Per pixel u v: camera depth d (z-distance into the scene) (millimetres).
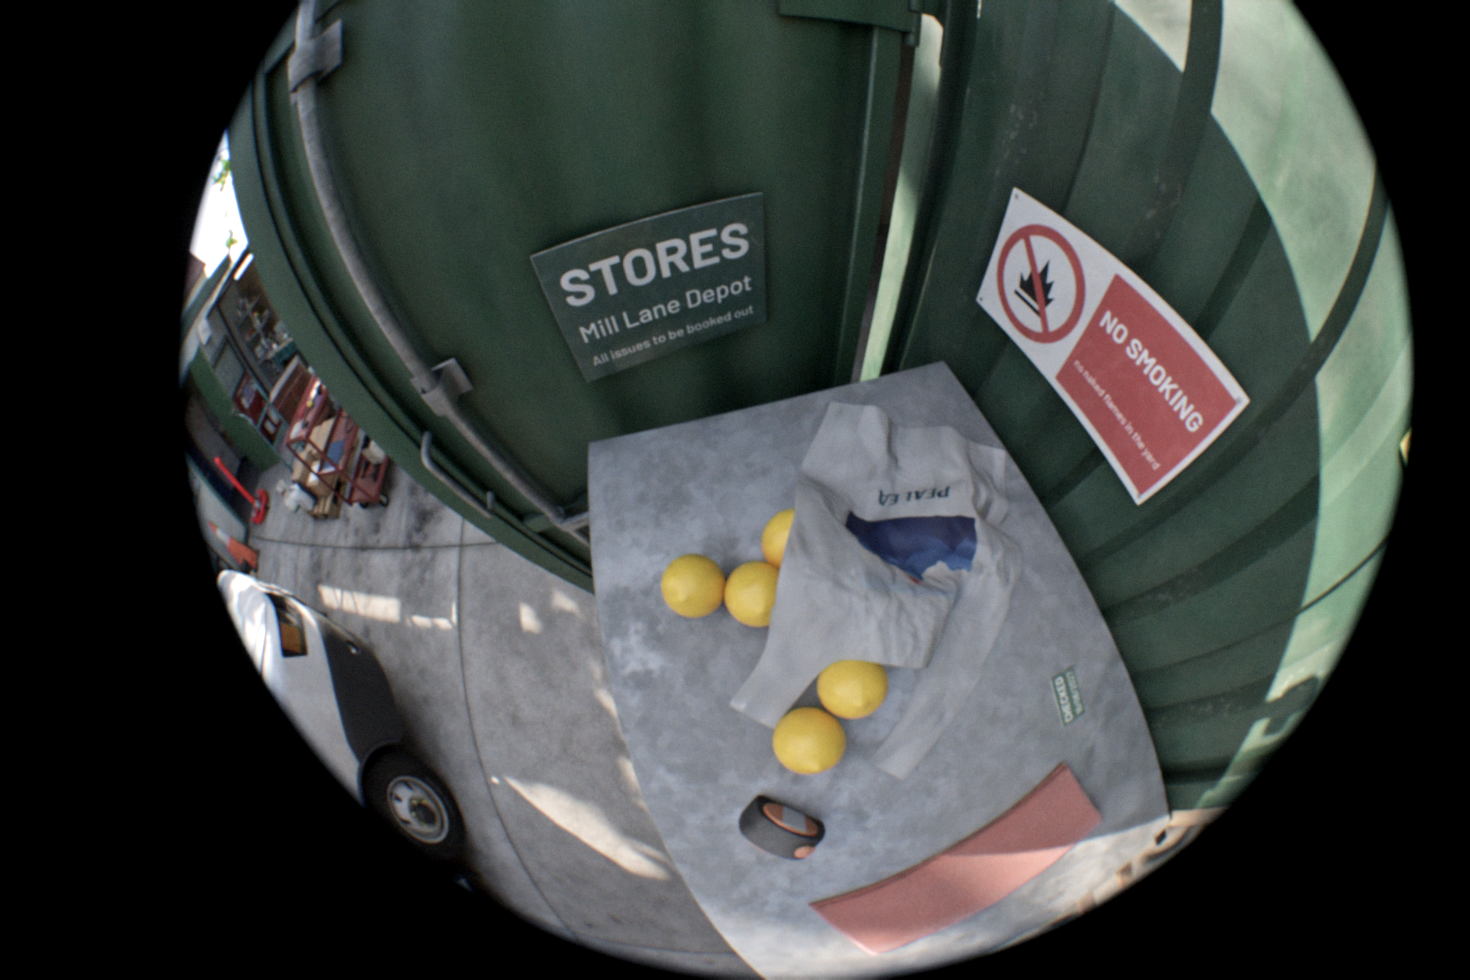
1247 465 160
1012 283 415
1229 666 106
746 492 425
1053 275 349
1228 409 168
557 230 381
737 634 313
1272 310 119
